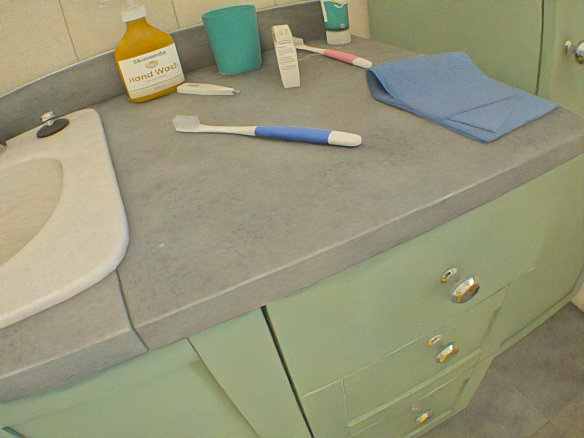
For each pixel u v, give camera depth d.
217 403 0.354
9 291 0.236
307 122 0.383
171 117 0.443
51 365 0.203
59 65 0.495
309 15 0.603
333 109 0.399
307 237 0.255
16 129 0.502
